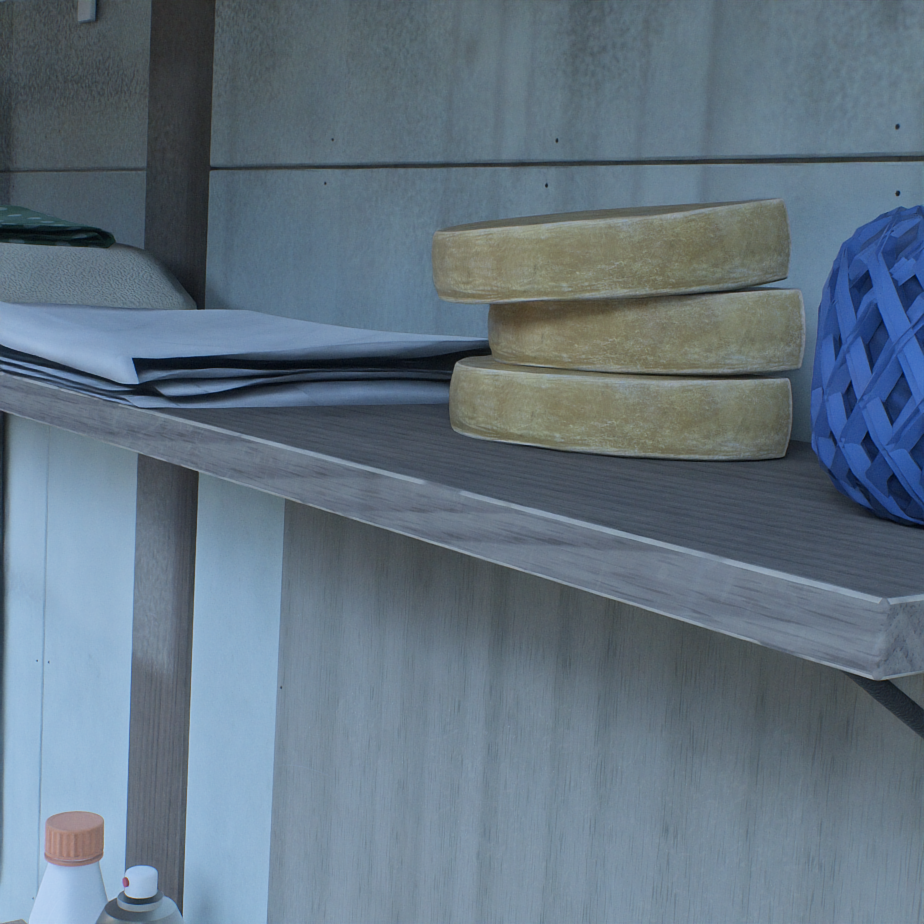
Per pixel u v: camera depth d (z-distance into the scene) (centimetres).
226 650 103.7
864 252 42.3
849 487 43.5
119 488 116.0
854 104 61.4
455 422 59.4
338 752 92.5
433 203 83.7
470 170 81.1
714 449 54.4
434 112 83.4
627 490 46.9
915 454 41.2
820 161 63.6
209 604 105.4
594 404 54.1
